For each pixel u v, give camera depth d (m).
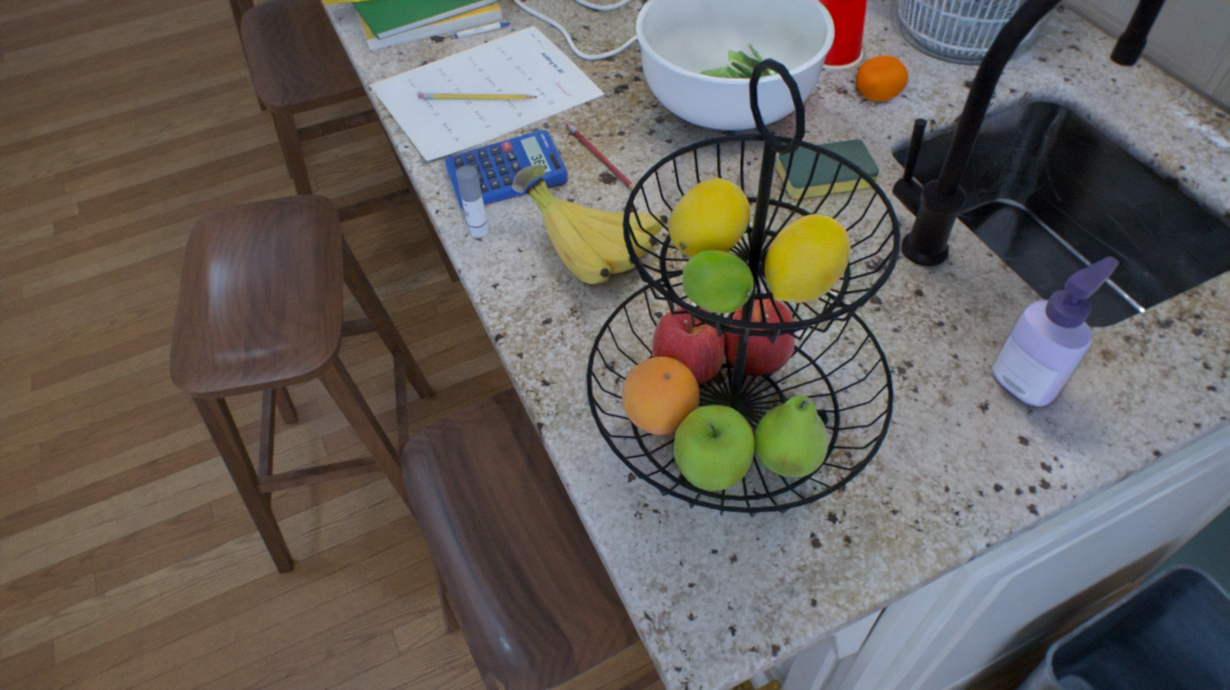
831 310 0.667
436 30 1.340
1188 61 2.472
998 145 1.292
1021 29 0.793
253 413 2.028
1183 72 2.520
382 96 1.247
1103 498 0.885
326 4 1.414
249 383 1.286
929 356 0.929
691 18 1.233
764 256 0.705
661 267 0.699
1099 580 1.281
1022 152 1.317
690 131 1.179
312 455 1.951
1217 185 1.081
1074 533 0.893
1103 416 0.876
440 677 1.636
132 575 1.784
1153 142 1.135
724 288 0.633
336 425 2.000
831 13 1.203
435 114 1.215
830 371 0.921
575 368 0.934
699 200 0.667
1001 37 0.804
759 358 0.854
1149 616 1.384
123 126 2.730
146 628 1.713
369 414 1.477
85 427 2.018
